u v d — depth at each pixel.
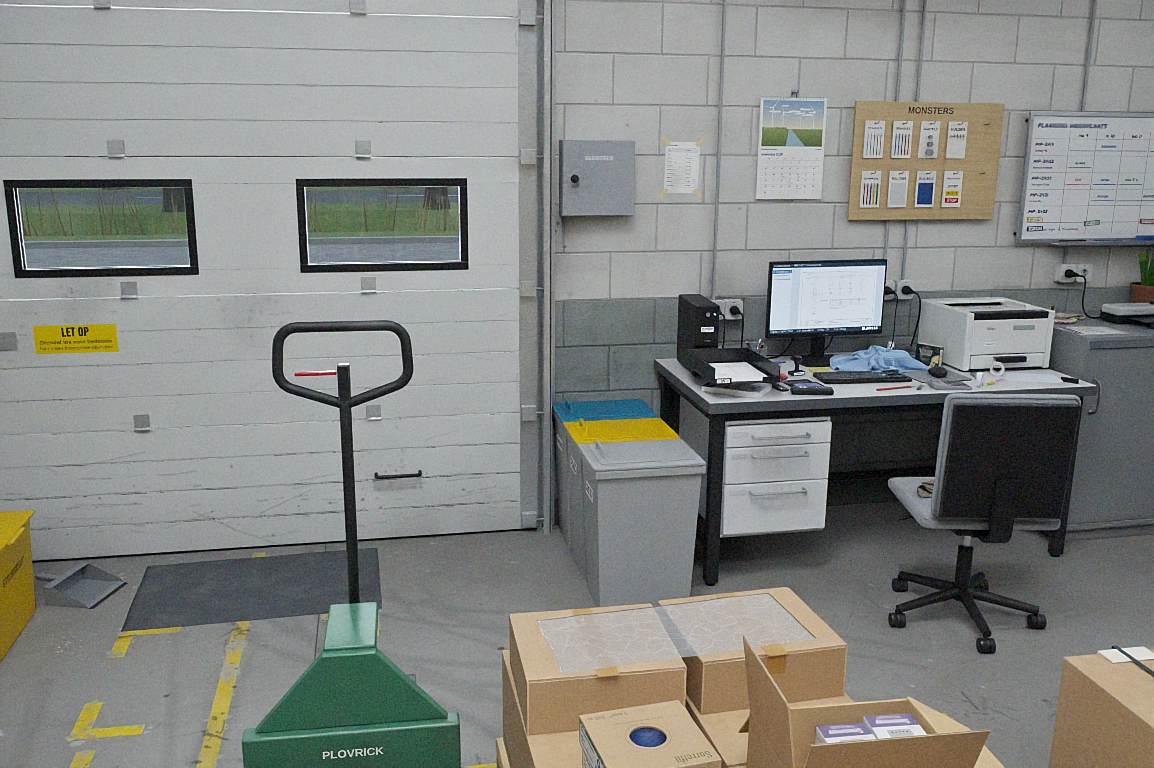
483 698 3.139
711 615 2.519
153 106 3.767
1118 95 4.581
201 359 4.015
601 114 4.152
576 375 4.392
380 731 2.570
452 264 4.116
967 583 3.638
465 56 3.941
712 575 3.917
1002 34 4.406
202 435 4.085
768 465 3.848
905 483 3.707
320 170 3.936
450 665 3.331
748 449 3.816
